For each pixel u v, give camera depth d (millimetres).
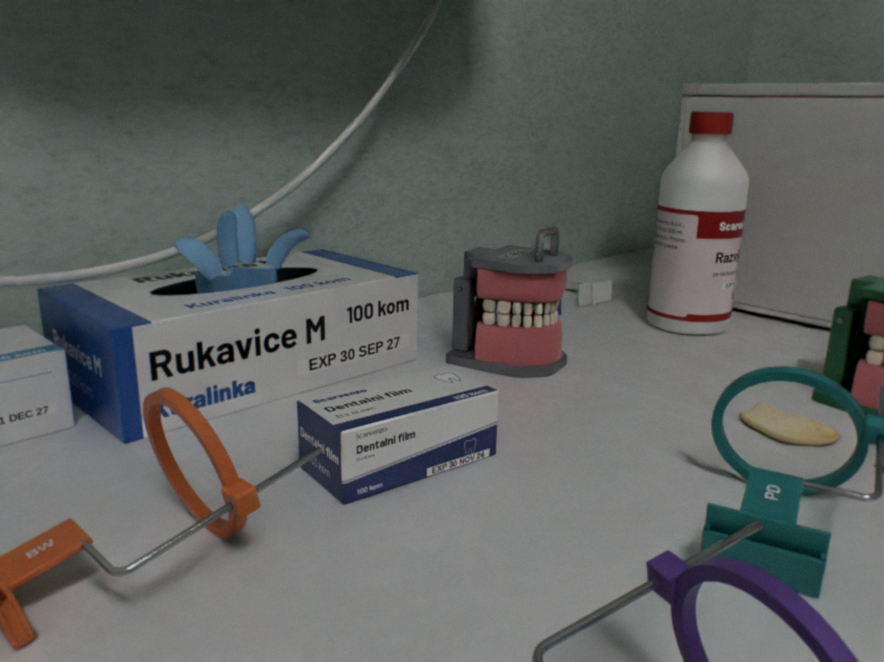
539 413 488
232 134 592
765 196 699
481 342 560
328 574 317
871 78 1055
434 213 766
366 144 686
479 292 550
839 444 452
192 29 552
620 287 838
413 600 301
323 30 628
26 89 485
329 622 287
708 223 630
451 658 270
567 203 921
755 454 436
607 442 448
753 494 322
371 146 691
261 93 602
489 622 289
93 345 436
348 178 681
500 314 551
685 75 1047
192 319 444
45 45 487
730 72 1136
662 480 403
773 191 693
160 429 352
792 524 305
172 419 449
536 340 550
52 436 440
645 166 1027
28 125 491
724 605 302
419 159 736
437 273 789
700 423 478
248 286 541
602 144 945
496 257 551
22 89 484
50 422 442
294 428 458
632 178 1011
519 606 299
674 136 1063
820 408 506
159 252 525
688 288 649
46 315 491
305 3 611
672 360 597
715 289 648
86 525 349
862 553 340
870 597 309
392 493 384
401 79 698
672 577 233
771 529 309
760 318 724
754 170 702
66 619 286
